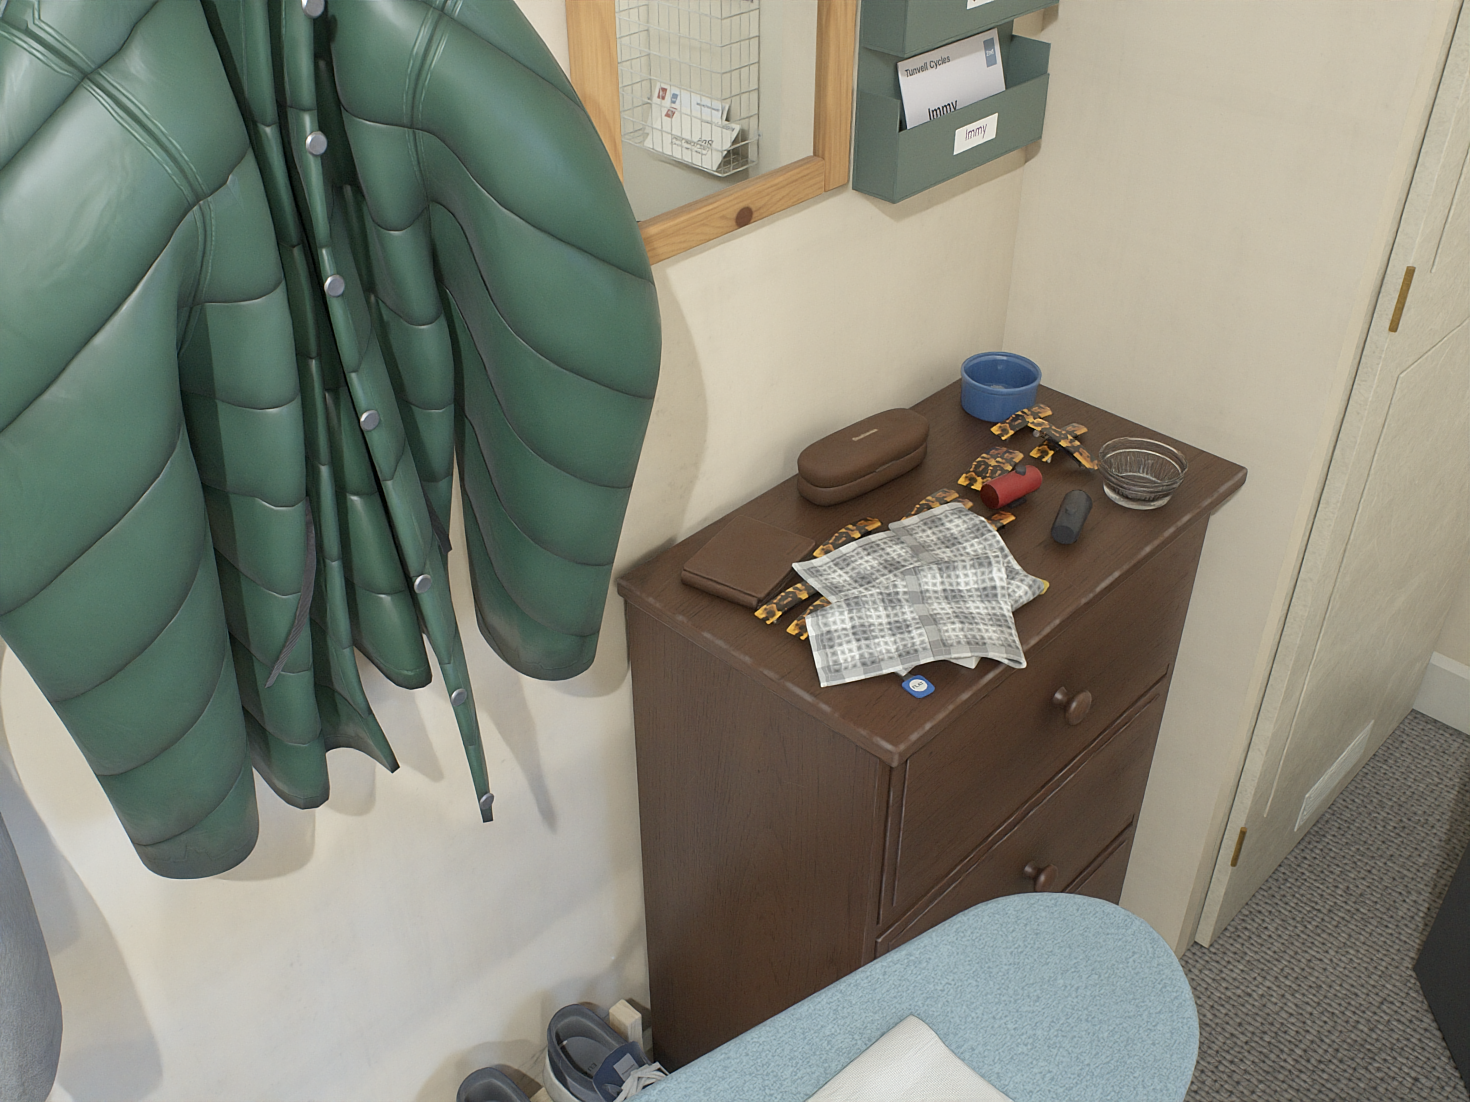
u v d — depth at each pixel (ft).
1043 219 5.388
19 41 2.167
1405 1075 6.237
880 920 4.434
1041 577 4.469
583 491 3.277
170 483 2.514
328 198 2.753
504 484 3.340
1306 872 7.170
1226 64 4.638
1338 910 6.975
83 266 2.264
